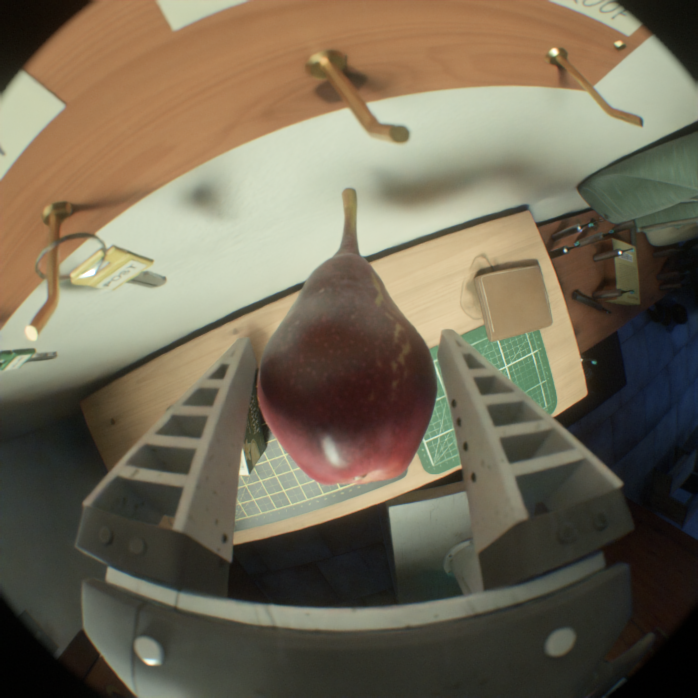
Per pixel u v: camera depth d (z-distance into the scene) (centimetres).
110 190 7.1
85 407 41.9
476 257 43.1
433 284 43.1
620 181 30.6
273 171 14.3
